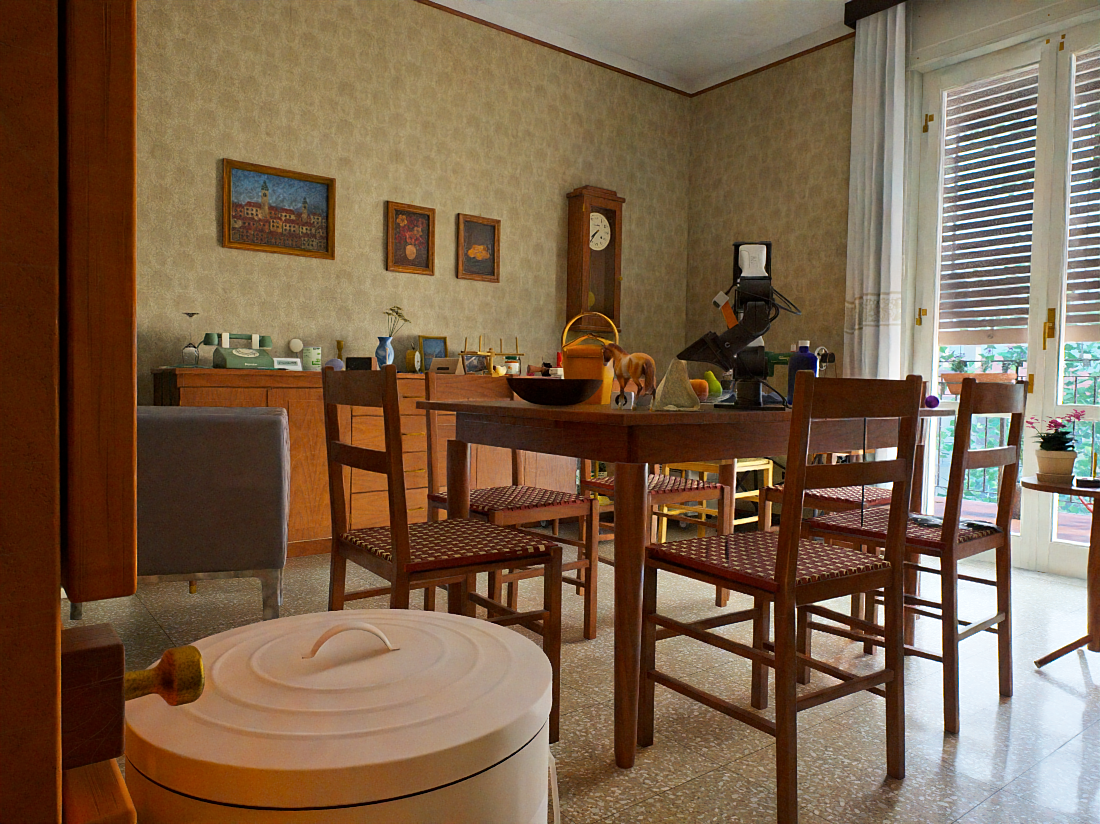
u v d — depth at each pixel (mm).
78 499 220
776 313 1745
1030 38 3490
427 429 2514
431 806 491
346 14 3599
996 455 1926
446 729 514
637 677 1644
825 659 2333
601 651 2368
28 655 211
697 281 4997
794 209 4410
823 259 4264
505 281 4201
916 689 2112
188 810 479
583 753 1712
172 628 2512
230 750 481
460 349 4045
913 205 3890
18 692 210
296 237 3489
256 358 3076
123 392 226
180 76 3180
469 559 1619
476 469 3579
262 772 463
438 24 3892
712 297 4898
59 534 216
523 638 705
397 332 3821
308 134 3512
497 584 2216
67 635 255
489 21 4074
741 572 1519
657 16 4154
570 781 1591
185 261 3219
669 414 1595
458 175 3997
